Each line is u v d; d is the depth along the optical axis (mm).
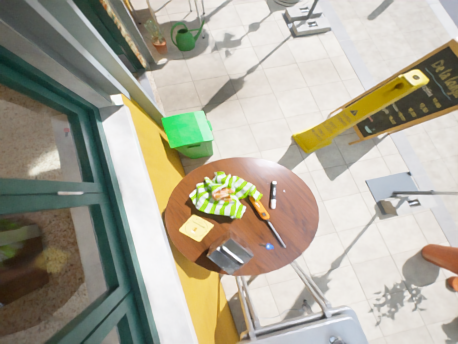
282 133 1656
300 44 1835
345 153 1635
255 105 1701
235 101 1703
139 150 637
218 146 1620
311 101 1721
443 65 987
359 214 1539
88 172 528
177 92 1707
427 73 1051
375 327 1387
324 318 732
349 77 1778
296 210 620
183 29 1632
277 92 1733
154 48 1787
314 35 1858
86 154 538
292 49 1822
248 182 634
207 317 837
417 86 750
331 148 1640
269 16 1888
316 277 1441
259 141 1637
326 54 1820
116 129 636
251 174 639
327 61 1805
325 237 1498
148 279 551
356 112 1010
